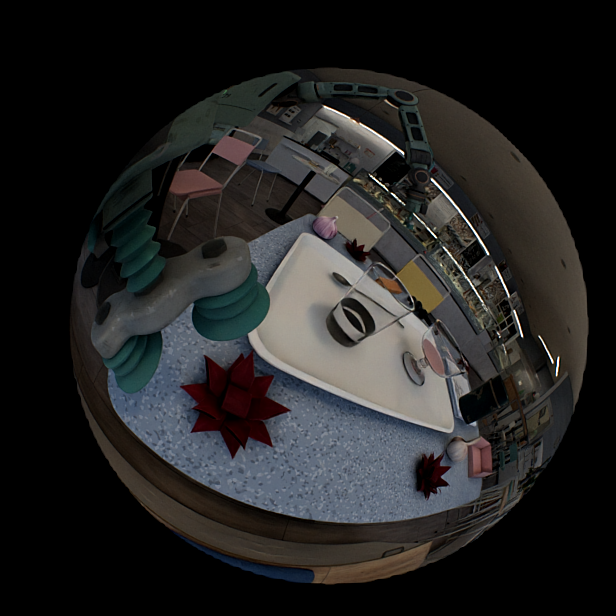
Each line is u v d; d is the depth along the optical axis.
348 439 0.183
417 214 5.203
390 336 0.360
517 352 6.467
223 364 0.150
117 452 0.207
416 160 0.404
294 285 0.265
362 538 0.610
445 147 2.445
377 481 0.167
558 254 1.214
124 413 0.068
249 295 0.064
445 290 3.599
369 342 0.302
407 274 1.149
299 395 0.181
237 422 0.119
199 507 0.374
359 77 0.914
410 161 0.418
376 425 0.217
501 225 3.325
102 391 0.326
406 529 0.751
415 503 0.168
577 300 0.909
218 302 0.054
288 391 0.176
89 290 0.371
